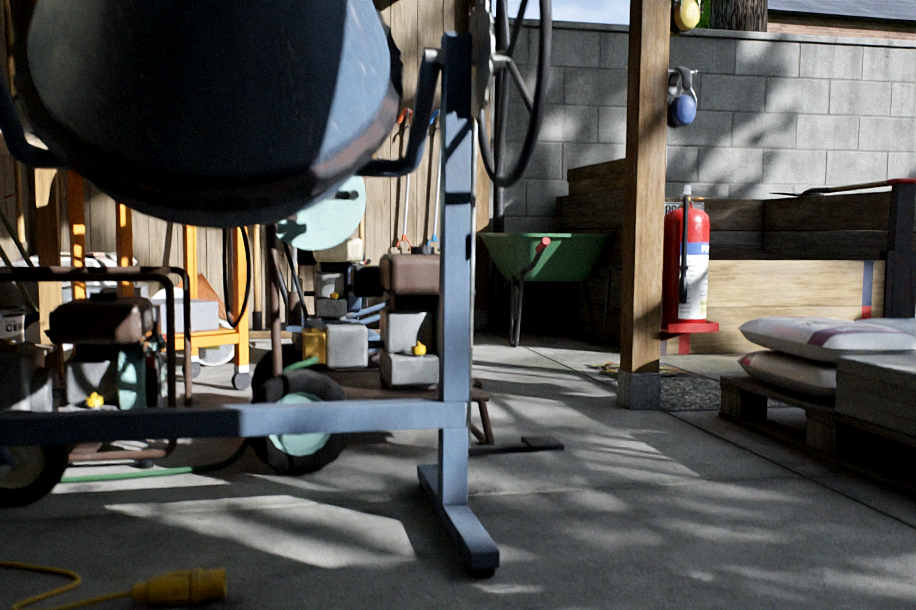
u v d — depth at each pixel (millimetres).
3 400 2076
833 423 2148
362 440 2357
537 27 5126
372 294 2346
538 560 1506
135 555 1516
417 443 2328
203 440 2344
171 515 1728
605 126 5263
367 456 2190
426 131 1735
